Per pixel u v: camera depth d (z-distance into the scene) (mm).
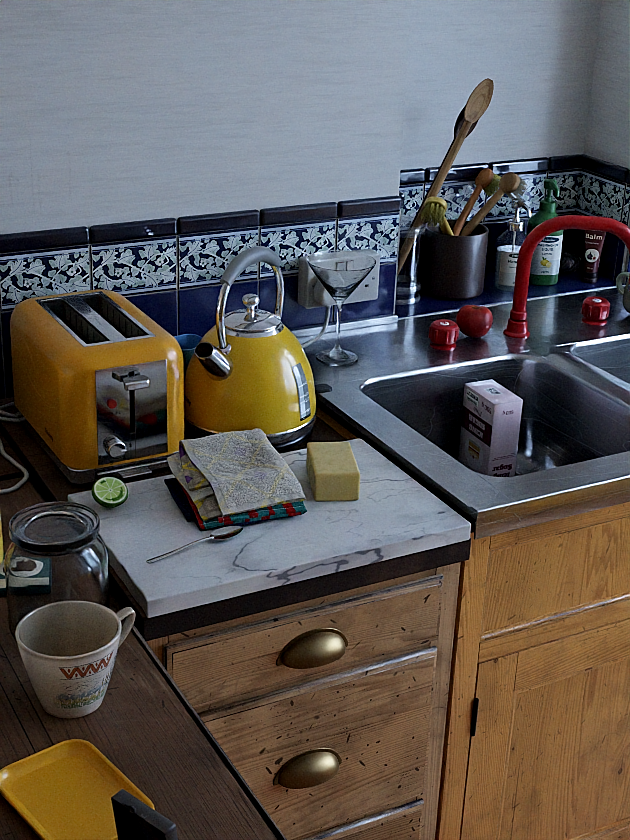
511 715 1914
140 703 1360
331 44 2129
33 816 1191
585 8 2550
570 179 2682
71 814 1195
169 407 1811
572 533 1836
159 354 1778
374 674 1725
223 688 1608
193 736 1313
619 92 2559
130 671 1412
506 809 2006
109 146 2013
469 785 1926
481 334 2293
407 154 2480
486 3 2438
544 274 2586
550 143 2634
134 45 1972
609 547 1886
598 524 1852
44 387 1814
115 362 1748
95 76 1962
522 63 2528
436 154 2512
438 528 1674
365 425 1943
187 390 1928
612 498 1809
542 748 1992
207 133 2083
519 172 2604
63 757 1269
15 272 2008
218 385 1877
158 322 2159
